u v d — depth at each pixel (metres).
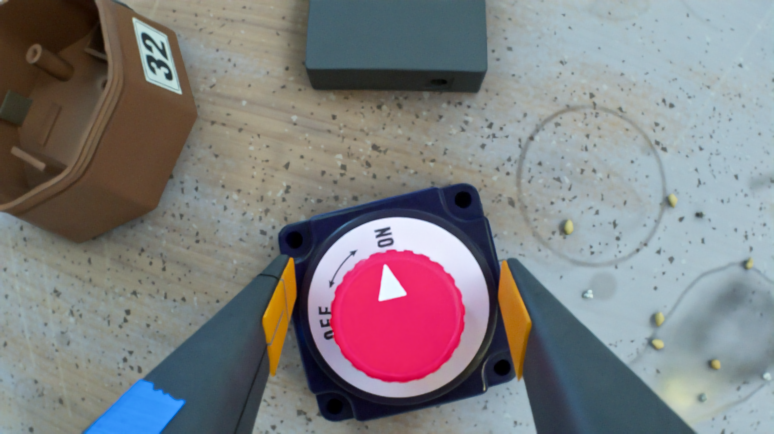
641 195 0.190
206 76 0.199
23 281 0.196
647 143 0.191
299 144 0.196
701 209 0.189
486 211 0.192
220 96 0.198
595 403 0.091
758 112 0.191
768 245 0.187
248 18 0.200
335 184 0.194
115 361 0.193
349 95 0.197
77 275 0.196
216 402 0.094
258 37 0.200
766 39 0.193
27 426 0.192
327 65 0.175
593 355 0.106
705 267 0.187
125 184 0.165
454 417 0.187
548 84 0.194
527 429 0.186
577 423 0.088
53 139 0.188
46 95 0.190
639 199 0.190
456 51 0.174
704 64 0.193
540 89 0.194
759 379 0.183
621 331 0.187
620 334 0.187
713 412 0.183
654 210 0.190
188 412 0.089
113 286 0.195
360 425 0.188
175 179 0.197
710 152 0.190
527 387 0.122
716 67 0.193
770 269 0.186
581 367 0.102
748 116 0.191
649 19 0.195
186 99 0.182
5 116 0.177
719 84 0.192
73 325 0.194
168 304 0.193
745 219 0.188
